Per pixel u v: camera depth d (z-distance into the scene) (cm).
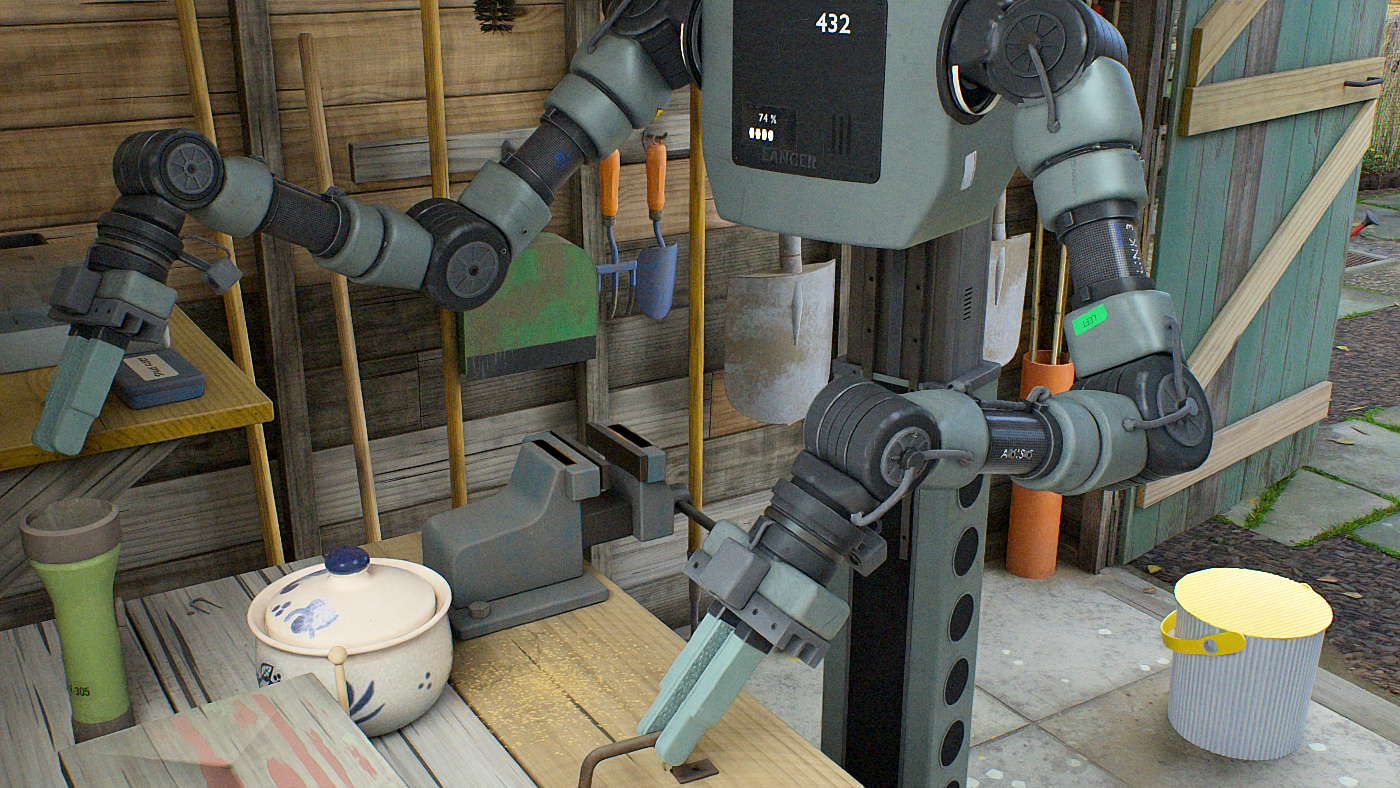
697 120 235.7
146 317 113.9
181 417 128.5
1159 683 269.7
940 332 152.9
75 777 78.7
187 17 195.7
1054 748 248.9
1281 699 241.3
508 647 112.5
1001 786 238.3
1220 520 341.3
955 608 165.6
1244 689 240.9
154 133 117.8
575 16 226.3
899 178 129.3
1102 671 273.8
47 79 192.4
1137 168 117.0
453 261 138.3
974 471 97.5
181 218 117.9
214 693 106.0
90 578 93.4
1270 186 315.1
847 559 101.2
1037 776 241.0
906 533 161.9
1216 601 247.7
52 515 95.1
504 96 228.3
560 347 232.5
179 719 84.3
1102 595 303.8
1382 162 727.8
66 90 194.1
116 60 196.2
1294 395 351.2
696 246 243.2
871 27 125.9
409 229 135.4
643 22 143.0
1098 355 115.5
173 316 159.1
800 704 262.4
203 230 209.1
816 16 128.5
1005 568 315.6
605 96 143.1
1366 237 624.8
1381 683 270.3
